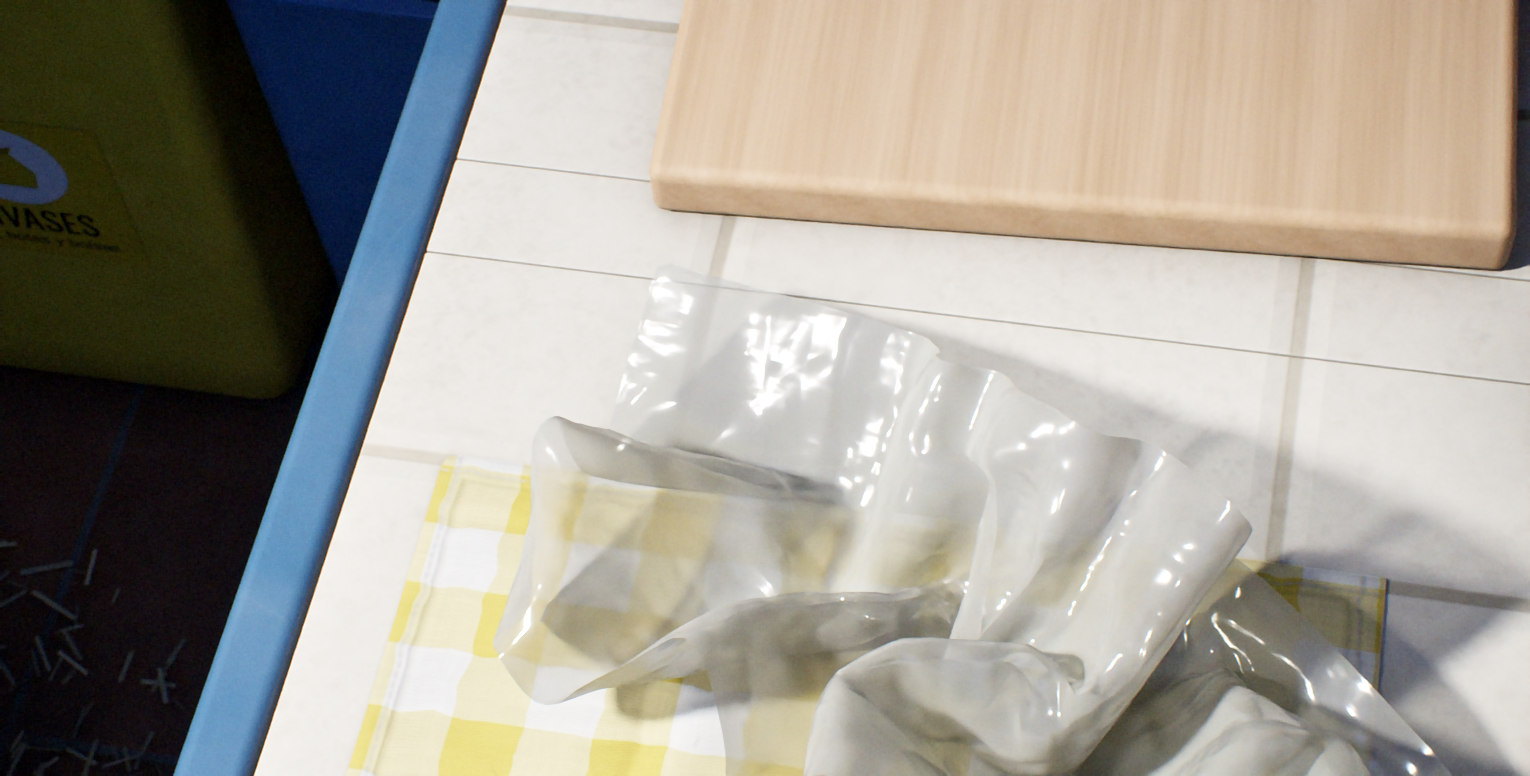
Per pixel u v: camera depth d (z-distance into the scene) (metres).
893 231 0.765
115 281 1.764
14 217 1.724
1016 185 0.748
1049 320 0.746
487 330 0.756
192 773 0.688
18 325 1.834
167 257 1.729
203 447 1.840
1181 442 0.722
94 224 1.713
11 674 1.757
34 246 1.748
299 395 1.858
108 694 1.744
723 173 0.758
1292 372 0.731
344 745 0.690
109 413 1.860
